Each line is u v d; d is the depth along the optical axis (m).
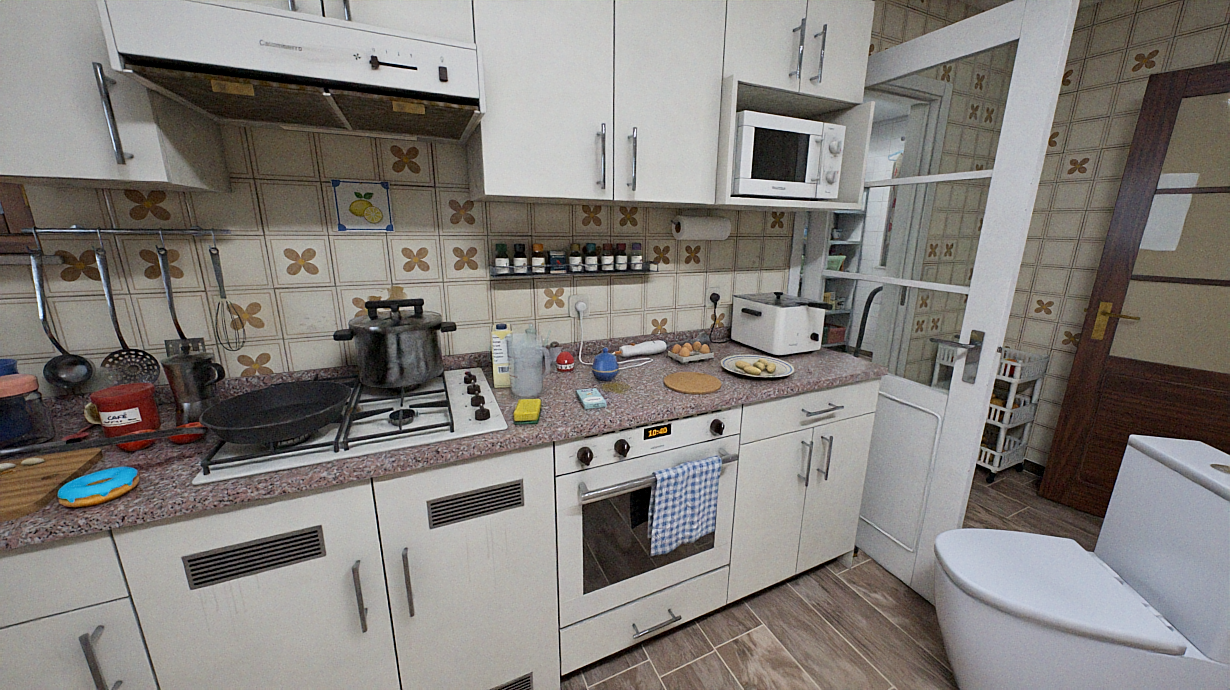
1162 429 1.993
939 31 1.479
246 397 1.015
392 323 1.172
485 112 0.976
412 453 0.958
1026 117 1.283
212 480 0.838
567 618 1.248
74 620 0.776
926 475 1.644
